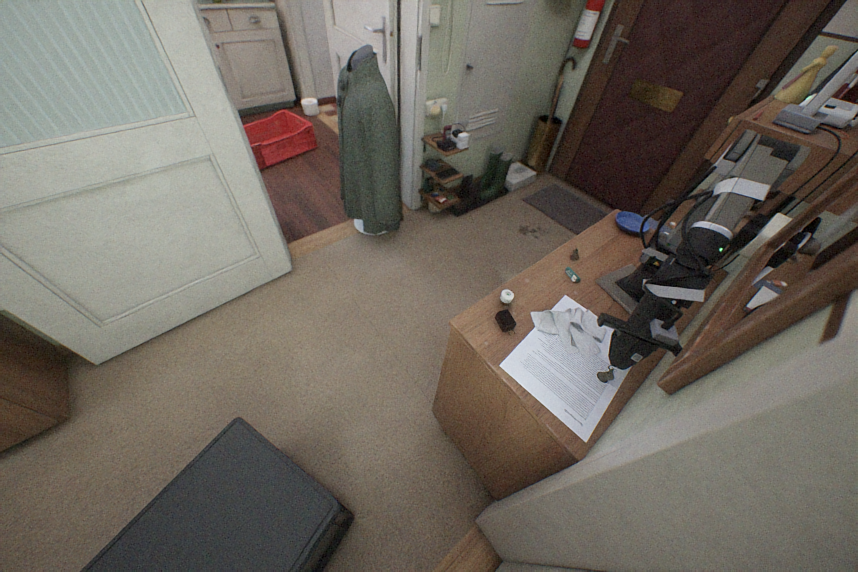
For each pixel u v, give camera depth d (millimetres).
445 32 1568
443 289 1841
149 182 1143
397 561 1044
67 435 1209
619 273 898
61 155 944
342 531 1050
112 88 945
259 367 1445
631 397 666
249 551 730
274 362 1467
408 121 1894
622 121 2201
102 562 700
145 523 749
